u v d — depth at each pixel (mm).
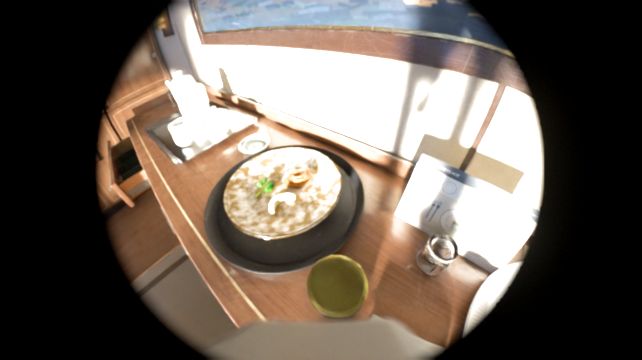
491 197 264
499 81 235
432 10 251
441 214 330
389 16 296
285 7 413
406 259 330
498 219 264
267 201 423
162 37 1152
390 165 479
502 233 264
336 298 246
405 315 266
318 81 508
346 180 476
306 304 290
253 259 345
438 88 330
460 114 328
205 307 998
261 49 580
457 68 265
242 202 422
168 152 607
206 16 636
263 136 622
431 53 277
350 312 233
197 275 1140
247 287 312
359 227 385
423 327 250
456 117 336
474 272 297
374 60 379
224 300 296
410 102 380
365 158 523
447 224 328
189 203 458
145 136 742
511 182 322
